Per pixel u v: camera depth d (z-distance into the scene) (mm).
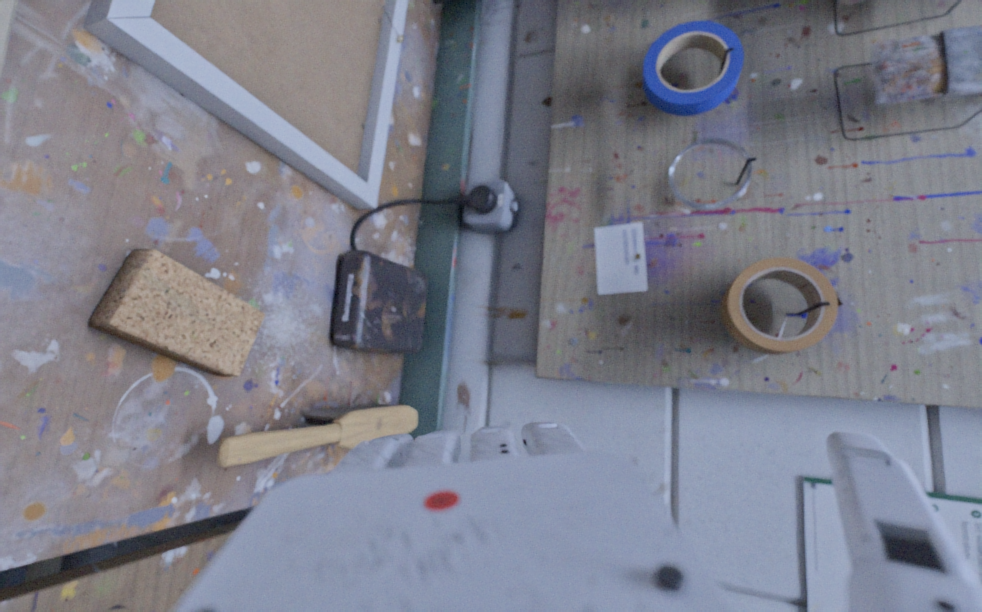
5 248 275
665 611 60
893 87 464
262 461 450
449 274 680
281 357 470
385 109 588
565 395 612
